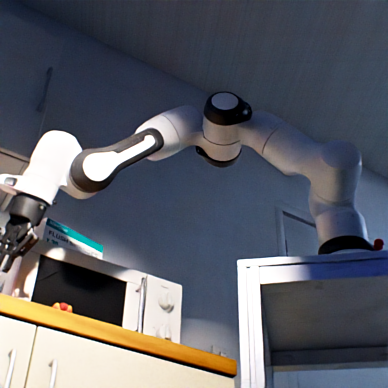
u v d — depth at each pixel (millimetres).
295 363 1392
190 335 2172
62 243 1711
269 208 2797
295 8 2663
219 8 2672
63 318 1296
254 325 1065
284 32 2760
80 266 1589
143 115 2692
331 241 1328
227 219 2608
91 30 2777
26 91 1973
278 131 1537
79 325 1307
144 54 2874
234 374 1451
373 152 3351
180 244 2386
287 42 2802
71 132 2409
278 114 3149
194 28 2755
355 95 3038
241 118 1536
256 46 2823
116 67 2775
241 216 2665
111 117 2577
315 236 2888
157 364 1366
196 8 2675
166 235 2374
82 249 1755
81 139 2416
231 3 2652
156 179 2514
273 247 2664
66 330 1292
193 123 1583
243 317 1079
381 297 1220
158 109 2769
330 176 1400
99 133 2487
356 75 2941
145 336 1378
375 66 2897
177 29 2761
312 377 2389
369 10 2663
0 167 1860
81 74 2626
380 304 1242
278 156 1525
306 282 1111
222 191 2690
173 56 2878
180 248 2375
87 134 2449
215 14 2696
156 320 1619
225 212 2625
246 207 2716
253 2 2645
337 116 3150
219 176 2736
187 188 2583
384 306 1247
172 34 2783
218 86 3013
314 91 3024
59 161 1432
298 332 1346
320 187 1443
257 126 1564
